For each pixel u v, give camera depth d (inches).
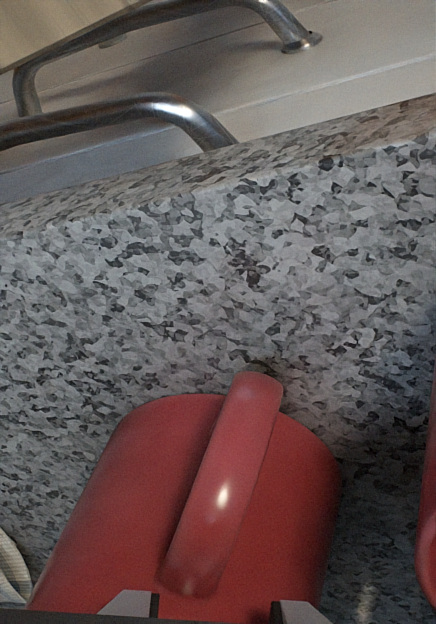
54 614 6.73
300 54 18.45
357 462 12.53
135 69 22.36
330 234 10.27
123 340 12.01
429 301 10.56
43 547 15.51
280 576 10.45
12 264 11.58
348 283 10.64
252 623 9.80
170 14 18.92
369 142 9.65
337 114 14.99
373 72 16.14
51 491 14.46
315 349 11.40
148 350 12.03
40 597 10.28
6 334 12.42
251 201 10.21
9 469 14.33
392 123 9.84
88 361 12.41
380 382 11.51
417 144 9.35
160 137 17.34
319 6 20.96
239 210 10.32
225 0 18.48
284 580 10.47
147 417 12.23
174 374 12.21
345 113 14.89
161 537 10.29
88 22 8.57
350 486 12.88
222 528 9.12
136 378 12.42
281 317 11.19
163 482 10.99
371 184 9.75
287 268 10.70
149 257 11.03
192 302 11.34
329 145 9.97
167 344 11.89
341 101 15.41
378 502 12.96
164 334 11.79
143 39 24.76
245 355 11.72
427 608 14.29
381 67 16.09
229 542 9.16
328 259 10.49
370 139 9.70
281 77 17.67
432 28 16.81
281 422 12.04
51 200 11.81
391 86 15.14
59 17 8.60
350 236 10.23
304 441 12.06
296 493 11.40
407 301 10.63
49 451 13.83
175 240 10.79
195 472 11.08
